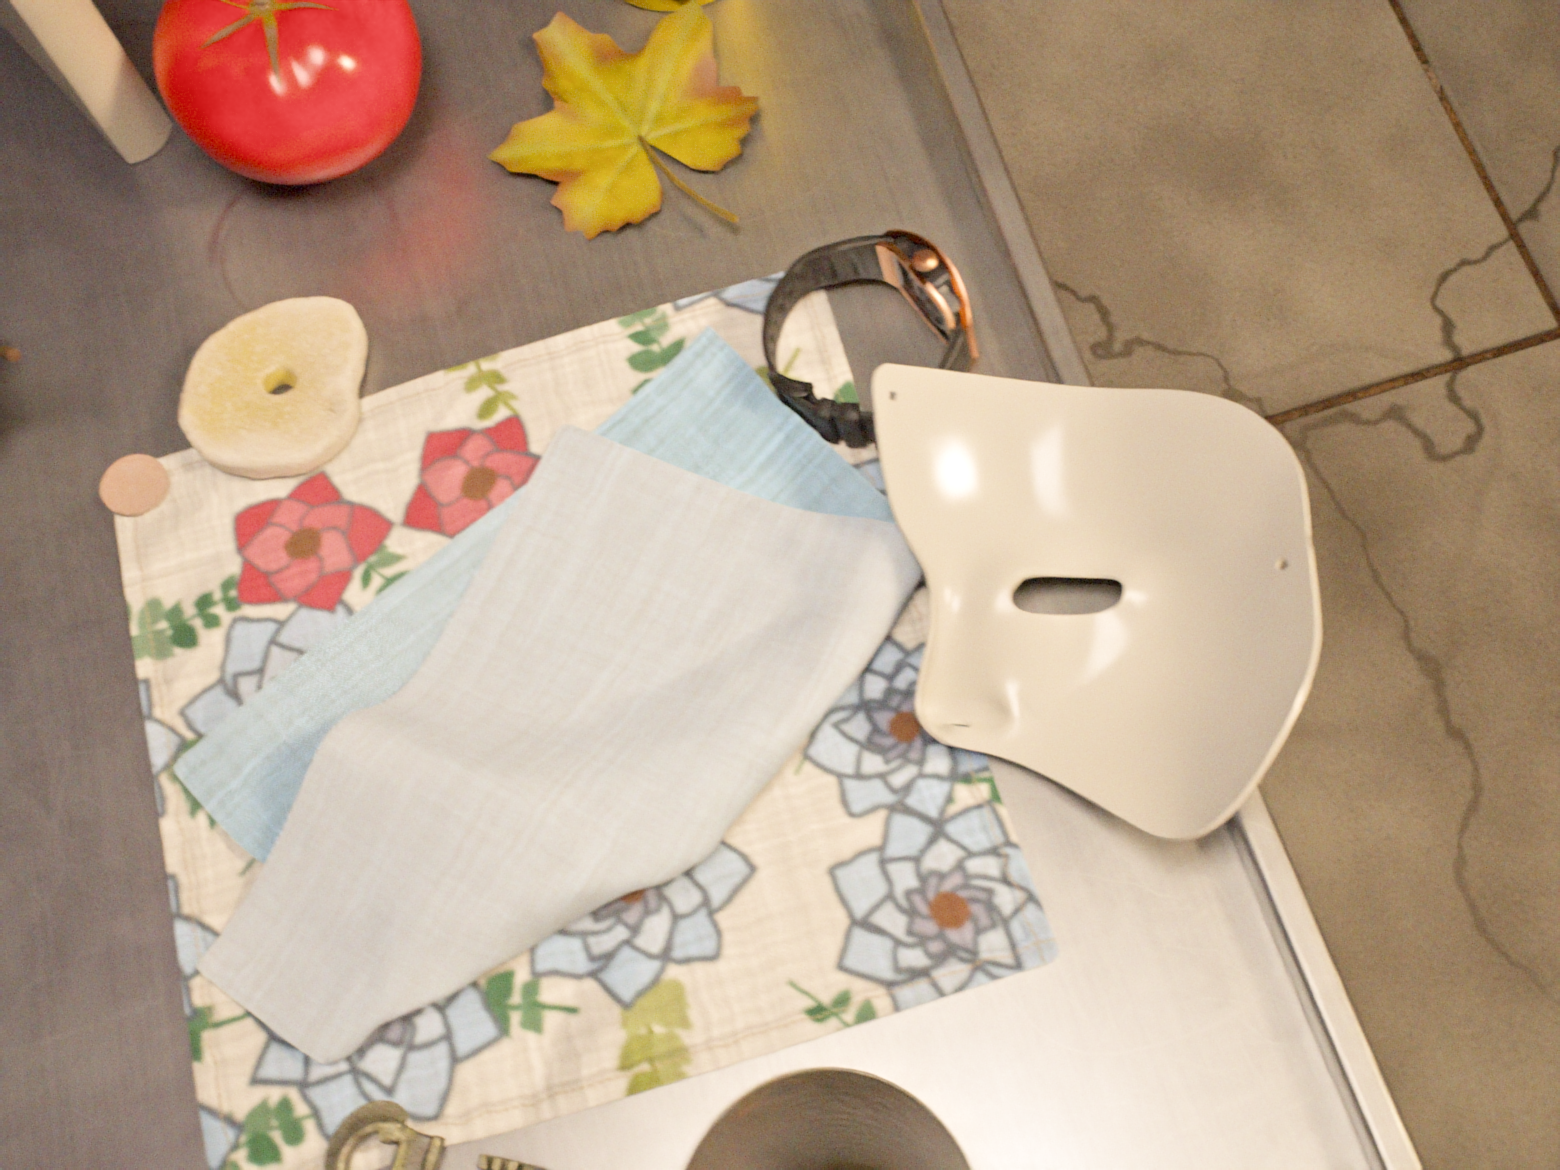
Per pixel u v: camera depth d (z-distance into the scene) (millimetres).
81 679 717
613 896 638
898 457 672
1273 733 600
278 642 712
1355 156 1759
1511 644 1567
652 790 644
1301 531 616
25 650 725
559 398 739
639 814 639
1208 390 1686
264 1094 648
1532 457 1627
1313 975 608
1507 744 1536
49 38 737
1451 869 1503
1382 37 1804
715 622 691
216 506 738
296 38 727
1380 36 1805
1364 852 1515
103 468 752
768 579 694
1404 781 1534
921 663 680
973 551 673
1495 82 1771
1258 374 1686
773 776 659
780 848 660
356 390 744
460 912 635
